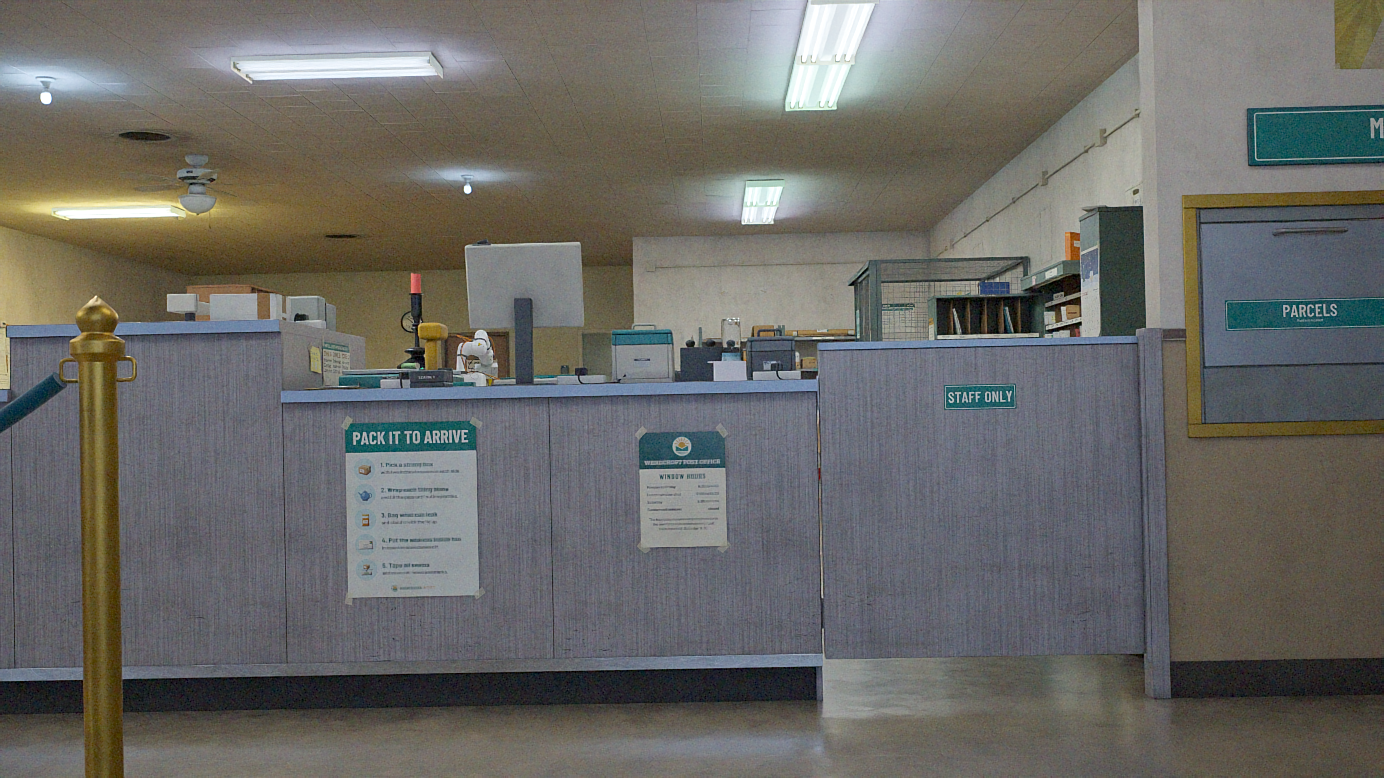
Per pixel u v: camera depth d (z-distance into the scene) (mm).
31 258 15186
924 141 11022
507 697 3722
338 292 19781
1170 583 3640
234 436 3713
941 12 7440
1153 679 3628
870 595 3665
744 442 3688
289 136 10302
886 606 3664
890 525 3667
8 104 9090
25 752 3301
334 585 3703
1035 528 3660
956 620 3661
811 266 16544
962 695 3724
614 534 3692
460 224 15165
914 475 3667
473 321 3922
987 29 7793
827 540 3669
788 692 3708
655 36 7792
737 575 3684
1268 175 3648
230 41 7707
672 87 9017
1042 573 3658
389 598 3700
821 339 16051
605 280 19714
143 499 3716
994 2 7280
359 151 10934
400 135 10351
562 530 3694
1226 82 3653
